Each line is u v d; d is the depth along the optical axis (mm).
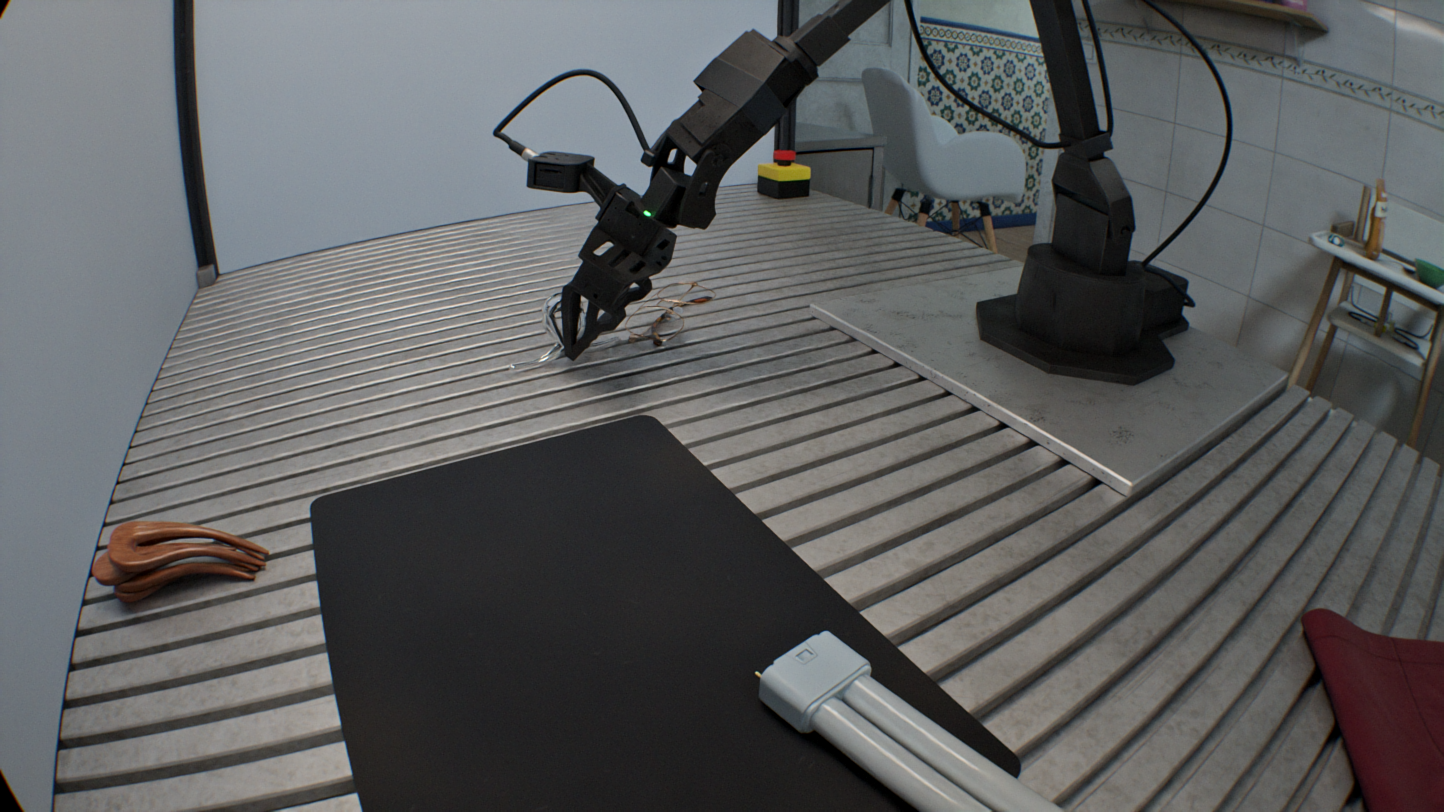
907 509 455
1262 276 1901
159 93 660
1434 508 417
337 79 912
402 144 1014
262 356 650
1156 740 277
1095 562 401
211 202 875
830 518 446
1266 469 487
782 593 382
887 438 540
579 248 965
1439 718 226
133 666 280
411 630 341
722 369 637
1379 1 1205
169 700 267
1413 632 299
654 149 575
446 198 1091
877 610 373
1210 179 1985
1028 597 377
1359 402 1648
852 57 2906
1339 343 1686
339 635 330
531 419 549
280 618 342
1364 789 208
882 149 1820
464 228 1083
